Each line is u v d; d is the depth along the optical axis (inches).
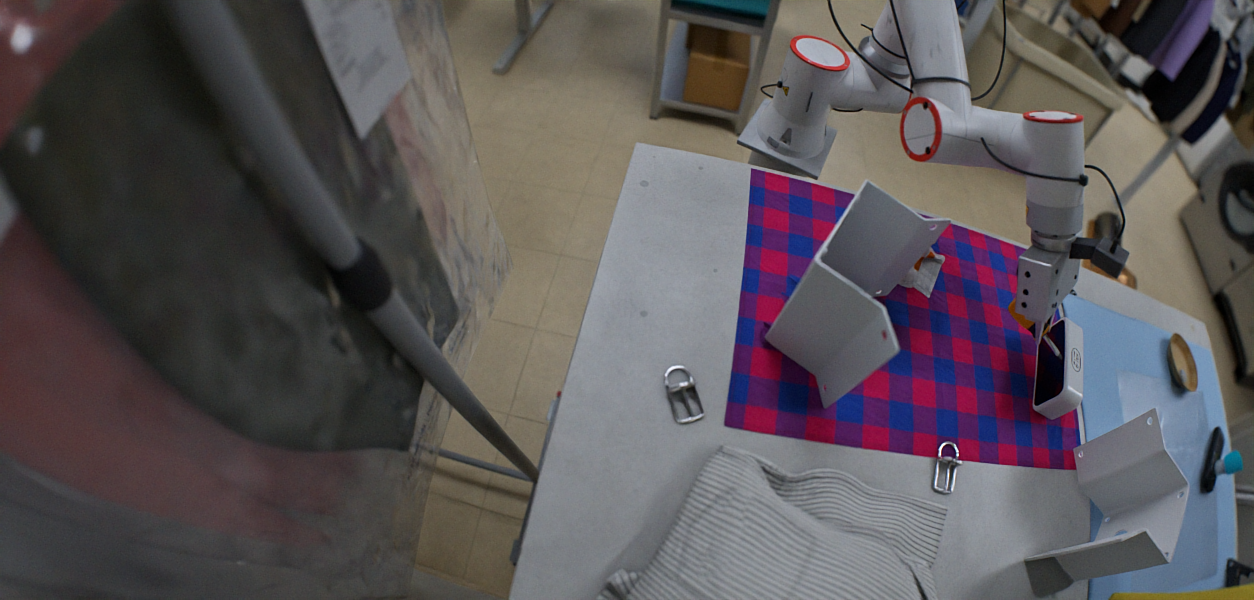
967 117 18.02
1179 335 24.75
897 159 83.67
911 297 25.55
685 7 64.77
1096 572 15.34
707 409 21.84
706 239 26.49
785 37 102.37
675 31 91.05
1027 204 18.07
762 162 38.57
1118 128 113.65
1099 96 60.37
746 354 23.26
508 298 63.86
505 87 85.96
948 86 17.85
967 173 84.49
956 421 21.95
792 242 26.78
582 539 18.68
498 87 85.92
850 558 15.67
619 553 18.49
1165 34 43.09
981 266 27.20
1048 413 21.22
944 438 21.48
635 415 21.51
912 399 22.49
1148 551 11.92
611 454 20.58
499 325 61.86
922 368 23.38
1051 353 22.32
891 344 16.24
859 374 18.64
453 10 102.29
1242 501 17.72
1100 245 15.34
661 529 19.10
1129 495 16.57
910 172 82.24
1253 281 59.63
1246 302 62.33
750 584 14.84
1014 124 17.47
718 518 17.54
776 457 20.87
